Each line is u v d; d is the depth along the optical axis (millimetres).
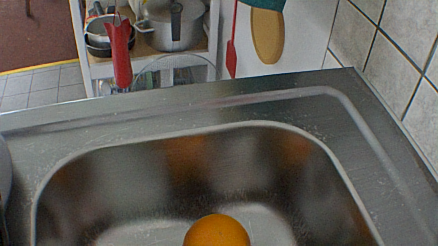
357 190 371
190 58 1192
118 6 1404
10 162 331
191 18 1127
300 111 450
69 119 407
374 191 371
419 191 362
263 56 835
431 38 355
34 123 399
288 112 448
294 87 470
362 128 433
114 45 1000
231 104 450
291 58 722
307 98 469
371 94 472
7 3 2525
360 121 438
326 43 583
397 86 431
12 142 386
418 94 394
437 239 320
